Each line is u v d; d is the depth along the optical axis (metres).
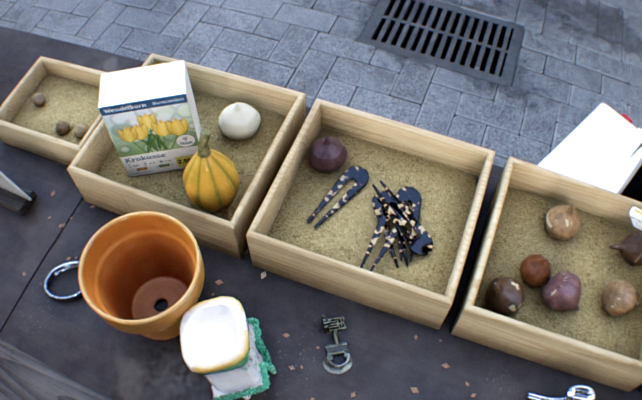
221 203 0.764
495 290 0.681
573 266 0.745
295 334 0.744
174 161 0.816
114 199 0.801
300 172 0.835
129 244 0.718
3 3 2.316
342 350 0.725
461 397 0.696
